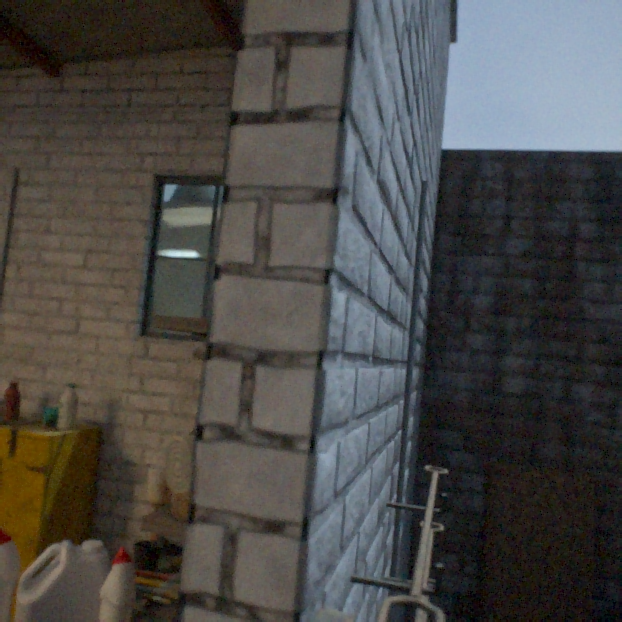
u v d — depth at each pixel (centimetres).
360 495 103.2
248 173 72.2
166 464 83.1
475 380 289.3
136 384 329.2
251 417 69.2
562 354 281.7
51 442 289.5
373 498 125.2
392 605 81.4
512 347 287.4
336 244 69.2
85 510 320.9
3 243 357.3
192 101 338.1
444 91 295.7
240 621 67.2
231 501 68.8
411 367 168.1
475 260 294.9
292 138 71.4
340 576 88.5
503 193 295.0
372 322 101.6
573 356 280.5
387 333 125.8
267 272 70.4
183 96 339.6
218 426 70.0
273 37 73.2
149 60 346.9
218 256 72.3
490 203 295.9
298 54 72.2
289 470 67.6
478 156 299.4
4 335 351.5
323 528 73.0
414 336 168.8
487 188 297.0
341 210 69.9
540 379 283.2
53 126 357.6
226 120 332.6
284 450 67.9
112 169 345.9
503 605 263.4
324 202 69.7
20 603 126.3
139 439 325.7
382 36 90.7
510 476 278.1
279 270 70.1
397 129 117.0
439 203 301.5
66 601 128.8
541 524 269.3
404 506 144.0
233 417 69.7
